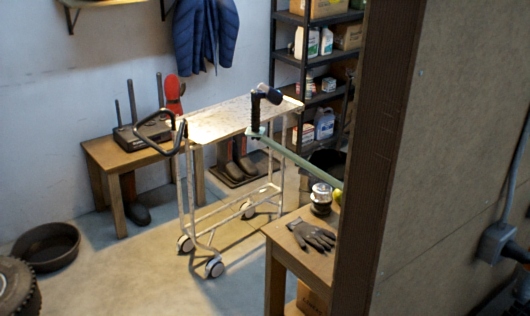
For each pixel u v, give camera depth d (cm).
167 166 357.6
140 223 316.0
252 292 268.4
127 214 325.0
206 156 378.9
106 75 297.3
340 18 352.1
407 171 89.7
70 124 295.1
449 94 88.0
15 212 295.0
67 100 287.7
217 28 321.2
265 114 267.2
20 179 288.6
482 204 124.5
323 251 167.0
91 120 303.0
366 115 88.1
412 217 99.5
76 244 283.6
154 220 323.5
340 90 395.2
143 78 314.8
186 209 335.5
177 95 314.0
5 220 293.0
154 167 350.1
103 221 321.0
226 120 258.9
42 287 267.2
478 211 124.7
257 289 270.5
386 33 79.1
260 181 370.4
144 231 312.9
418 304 123.8
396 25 77.0
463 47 84.3
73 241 300.4
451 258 126.0
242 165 373.8
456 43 82.1
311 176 317.9
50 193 305.1
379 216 93.4
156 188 357.7
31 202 299.2
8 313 193.8
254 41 363.0
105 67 294.8
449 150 97.9
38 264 268.4
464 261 134.1
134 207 319.2
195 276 278.1
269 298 193.1
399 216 95.3
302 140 392.6
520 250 131.1
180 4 291.5
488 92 98.7
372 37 81.6
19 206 295.2
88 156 307.1
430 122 87.7
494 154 115.4
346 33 372.7
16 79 264.2
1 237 295.7
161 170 355.4
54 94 281.2
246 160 376.3
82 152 308.0
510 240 134.3
